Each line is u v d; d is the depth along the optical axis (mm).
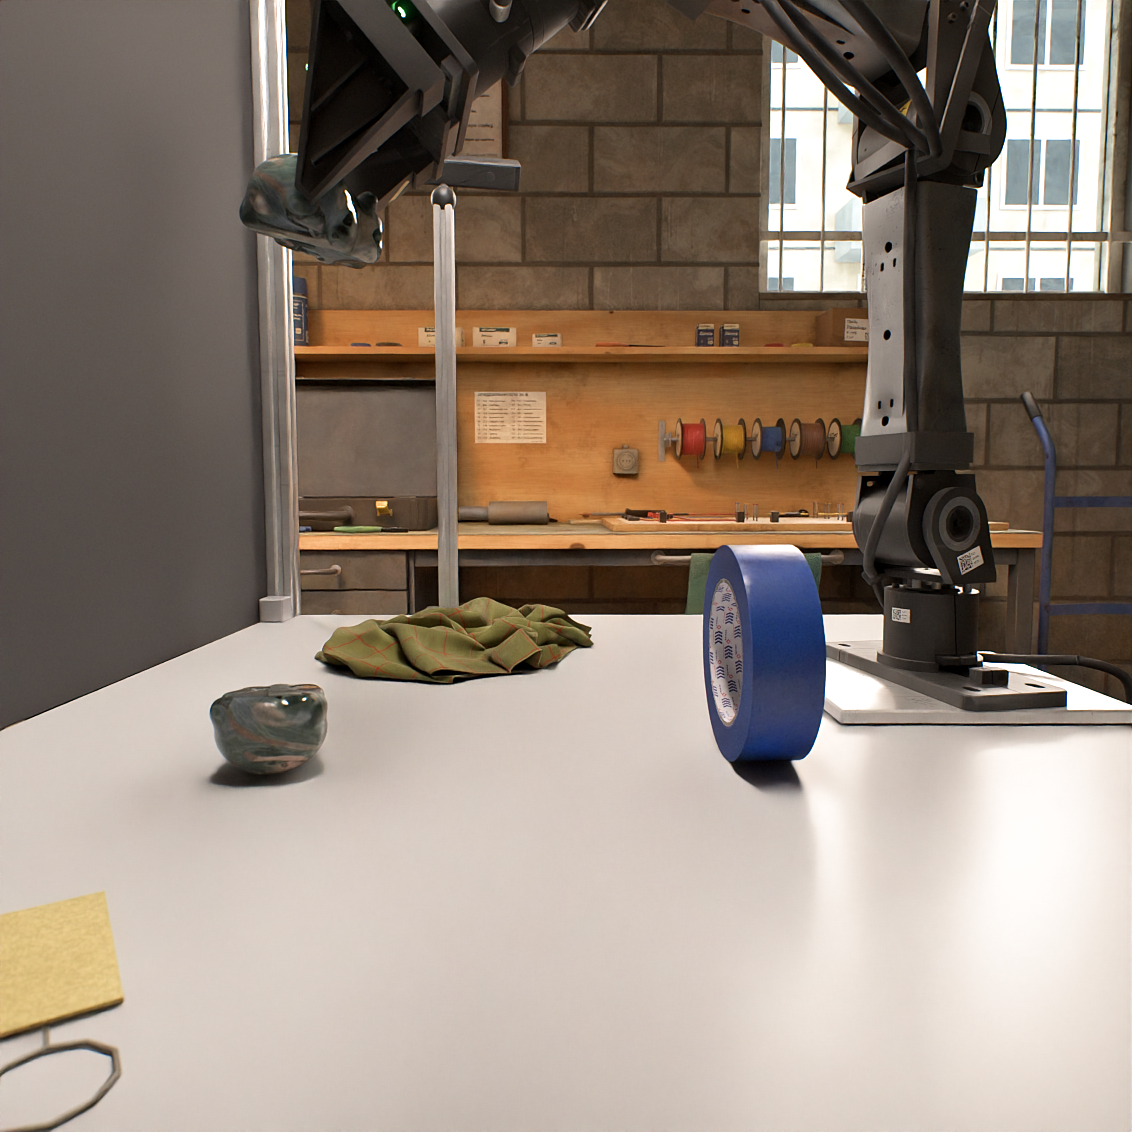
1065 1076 208
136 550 672
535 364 2423
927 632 580
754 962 258
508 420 2434
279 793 404
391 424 2314
